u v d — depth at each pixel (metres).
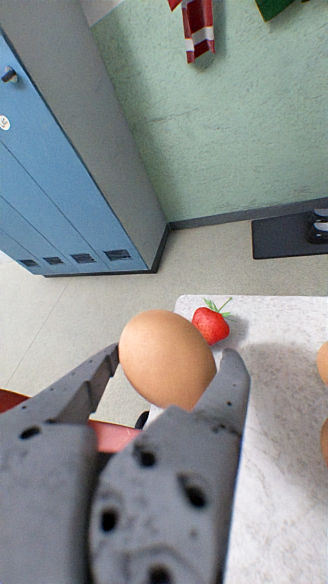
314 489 0.115
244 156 1.029
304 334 0.163
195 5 0.685
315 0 0.628
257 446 0.134
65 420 0.064
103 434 0.444
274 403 0.144
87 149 0.784
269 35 0.704
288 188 1.104
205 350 0.088
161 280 1.289
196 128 0.981
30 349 1.362
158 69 0.844
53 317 1.474
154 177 1.245
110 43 0.816
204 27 0.715
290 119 0.870
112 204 0.925
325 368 0.118
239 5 0.669
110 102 0.909
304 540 0.106
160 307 1.164
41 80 0.614
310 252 1.013
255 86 0.814
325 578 0.098
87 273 1.587
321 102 0.806
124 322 1.197
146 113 0.982
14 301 1.818
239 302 0.201
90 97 0.798
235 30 0.713
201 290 1.127
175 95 0.899
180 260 1.333
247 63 0.769
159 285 1.270
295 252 1.044
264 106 0.857
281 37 0.701
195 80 0.843
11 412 0.062
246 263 1.123
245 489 0.125
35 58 0.596
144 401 0.888
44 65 0.622
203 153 1.065
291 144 0.941
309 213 1.156
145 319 0.094
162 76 0.858
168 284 1.246
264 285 1.004
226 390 0.070
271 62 0.753
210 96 0.873
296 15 0.658
